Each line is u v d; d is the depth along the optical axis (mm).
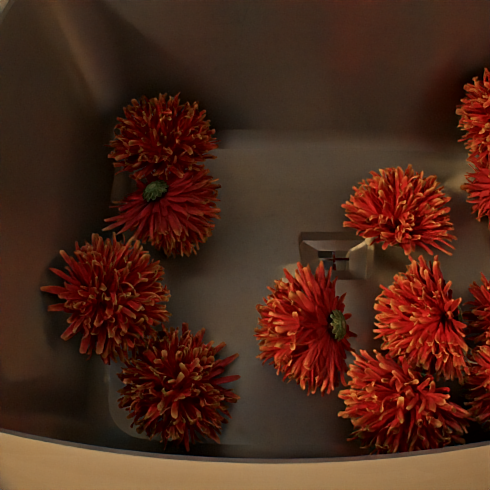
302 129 472
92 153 403
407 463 162
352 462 164
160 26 341
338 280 424
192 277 428
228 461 169
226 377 376
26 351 276
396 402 287
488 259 425
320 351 326
